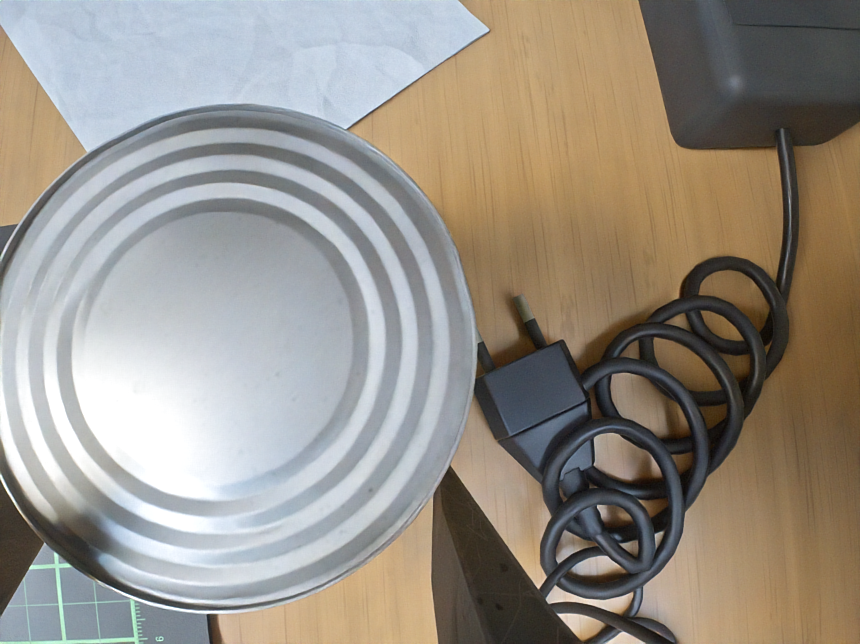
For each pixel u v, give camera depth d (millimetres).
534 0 201
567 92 195
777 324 174
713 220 189
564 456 156
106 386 73
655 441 159
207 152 79
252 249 77
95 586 158
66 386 73
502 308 181
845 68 153
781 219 190
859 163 196
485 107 192
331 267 77
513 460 173
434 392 75
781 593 169
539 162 190
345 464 73
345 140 81
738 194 191
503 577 68
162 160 79
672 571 169
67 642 155
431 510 170
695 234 188
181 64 189
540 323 180
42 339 74
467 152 189
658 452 159
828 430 178
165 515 71
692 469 164
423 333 76
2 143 184
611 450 175
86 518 71
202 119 81
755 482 175
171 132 80
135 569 69
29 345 74
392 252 78
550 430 162
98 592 158
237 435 73
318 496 72
